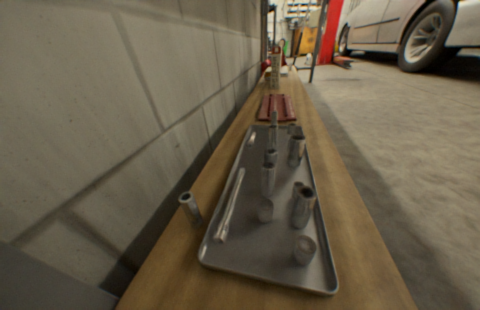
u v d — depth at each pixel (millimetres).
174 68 358
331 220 227
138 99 272
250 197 270
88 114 201
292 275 175
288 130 436
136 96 267
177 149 391
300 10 4441
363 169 575
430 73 1773
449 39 1401
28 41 150
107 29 216
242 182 302
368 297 157
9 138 143
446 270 317
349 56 4066
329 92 1444
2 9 135
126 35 245
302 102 679
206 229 230
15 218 149
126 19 241
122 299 171
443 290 293
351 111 1035
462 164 559
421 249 351
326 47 2940
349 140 745
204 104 520
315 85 1711
